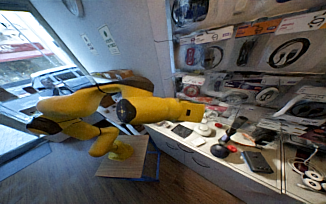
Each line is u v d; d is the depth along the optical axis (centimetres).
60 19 122.6
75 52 174.8
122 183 128.5
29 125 33.2
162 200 109.5
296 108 38.0
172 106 23.1
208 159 66.2
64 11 105.9
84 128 51.3
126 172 72.5
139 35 74.1
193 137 76.2
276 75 44.1
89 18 91.7
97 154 54.0
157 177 119.1
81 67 205.1
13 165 173.9
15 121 171.0
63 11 106.9
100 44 112.2
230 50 48.5
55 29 152.6
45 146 202.2
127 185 125.9
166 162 143.4
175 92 91.3
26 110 161.1
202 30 47.6
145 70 99.9
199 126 79.2
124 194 118.6
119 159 81.0
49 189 134.2
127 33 79.2
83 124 51.8
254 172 52.6
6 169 168.9
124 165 77.1
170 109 22.5
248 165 54.4
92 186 130.3
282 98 50.6
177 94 90.0
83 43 133.6
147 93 27.4
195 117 23.2
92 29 100.9
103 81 203.1
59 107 29.6
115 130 67.6
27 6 140.9
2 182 151.3
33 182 145.0
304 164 52.6
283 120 49.6
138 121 18.7
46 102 30.8
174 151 109.5
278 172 51.2
